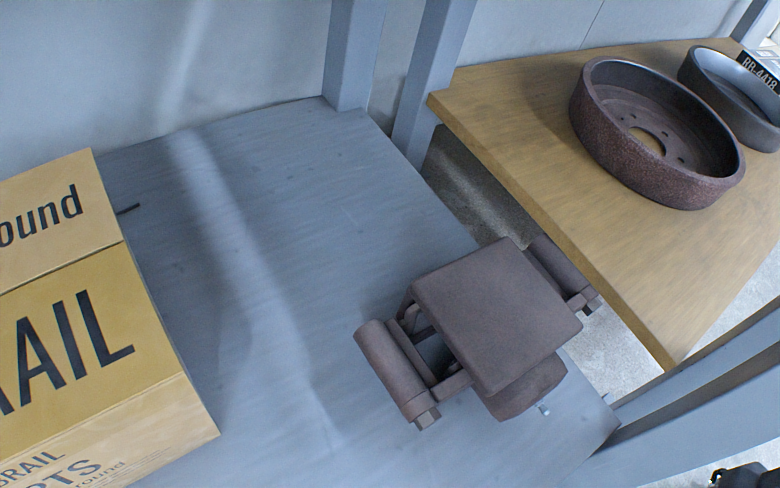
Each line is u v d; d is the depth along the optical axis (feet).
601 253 1.850
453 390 1.066
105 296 0.790
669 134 2.565
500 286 1.227
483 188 2.892
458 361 1.138
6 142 1.432
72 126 1.588
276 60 1.975
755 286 2.984
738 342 1.324
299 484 1.111
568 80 2.686
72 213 0.873
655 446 1.151
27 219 0.836
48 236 0.828
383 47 2.284
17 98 1.348
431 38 2.044
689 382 1.538
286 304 1.411
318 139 1.878
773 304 1.249
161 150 1.664
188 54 1.690
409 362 1.100
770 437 0.841
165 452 0.984
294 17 1.850
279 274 1.468
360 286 1.509
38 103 1.421
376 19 1.714
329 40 1.832
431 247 1.670
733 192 2.430
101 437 0.731
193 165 1.654
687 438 1.049
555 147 2.218
